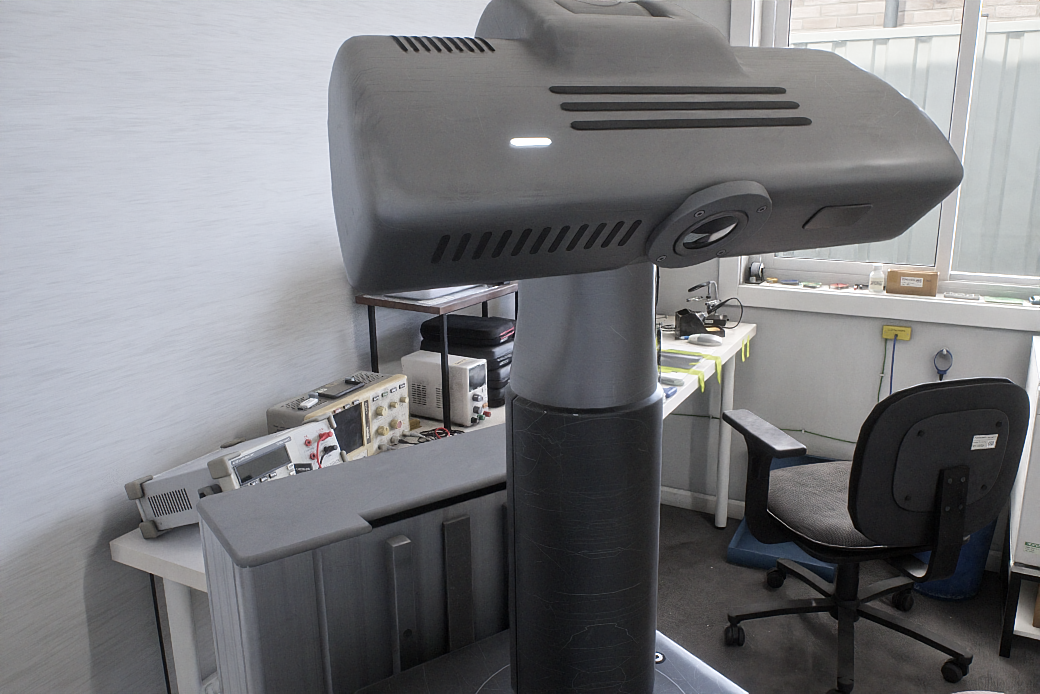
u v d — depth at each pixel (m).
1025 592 2.444
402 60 0.243
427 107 0.228
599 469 0.323
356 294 1.973
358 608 0.442
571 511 0.328
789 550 2.842
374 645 0.452
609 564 0.334
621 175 0.238
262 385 1.741
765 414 2.946
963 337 2.592
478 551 0.479
